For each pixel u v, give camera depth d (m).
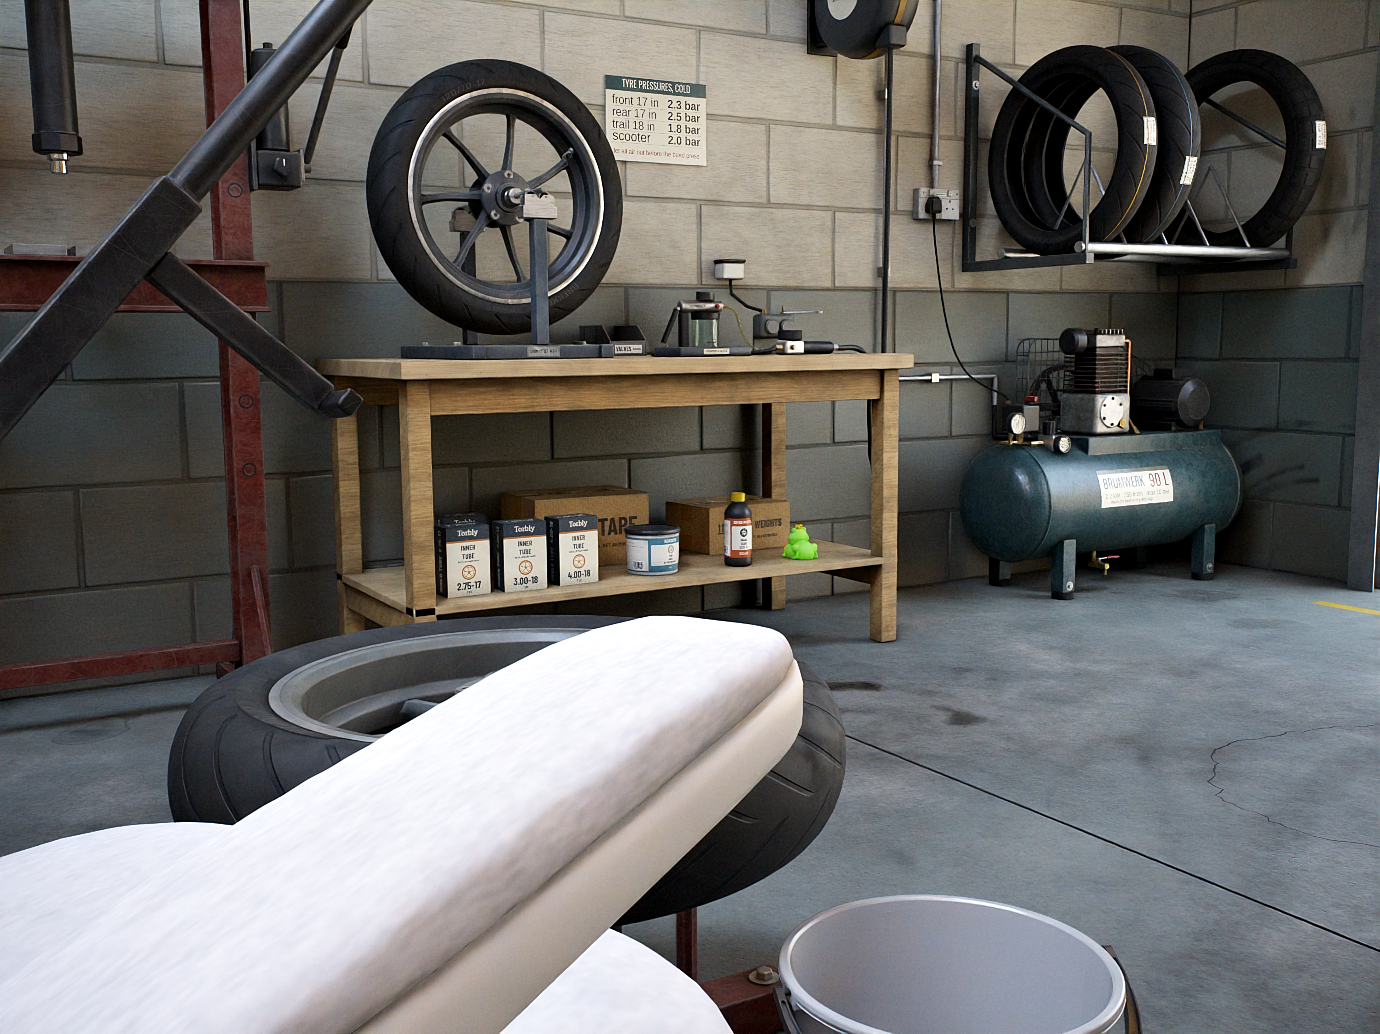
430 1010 0.265
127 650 3.056
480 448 3.431
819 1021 1.074
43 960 0.256
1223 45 4.453
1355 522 4.085
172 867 0.281
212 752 1.140
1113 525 4.030
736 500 3.261
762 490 3.835
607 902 0.313
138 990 0.242
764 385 3.175
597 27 3.478
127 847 0.710
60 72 2.573
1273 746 2.548
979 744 2.567
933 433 4.180
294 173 2.777
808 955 1.206
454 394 2.792
